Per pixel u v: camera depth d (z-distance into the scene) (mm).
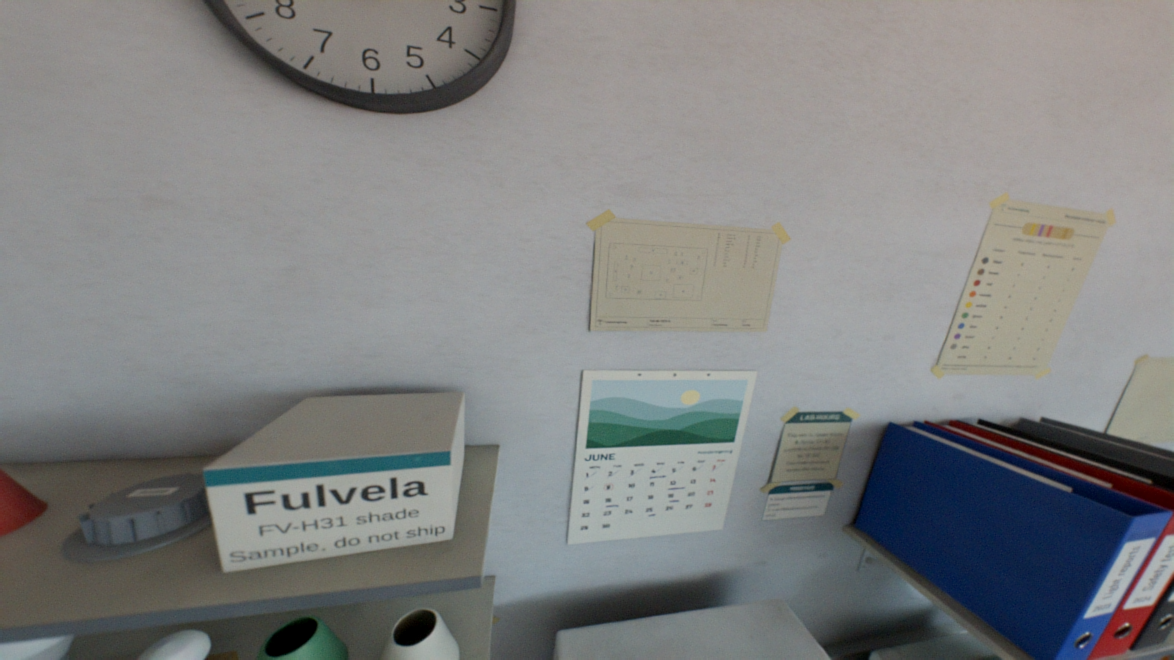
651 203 499
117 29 353
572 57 435
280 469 289
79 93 360
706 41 459
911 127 546
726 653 550
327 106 401
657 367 569
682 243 523
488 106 431
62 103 360
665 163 489
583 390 550
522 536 604
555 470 582
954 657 739
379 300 464
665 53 453
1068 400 789
